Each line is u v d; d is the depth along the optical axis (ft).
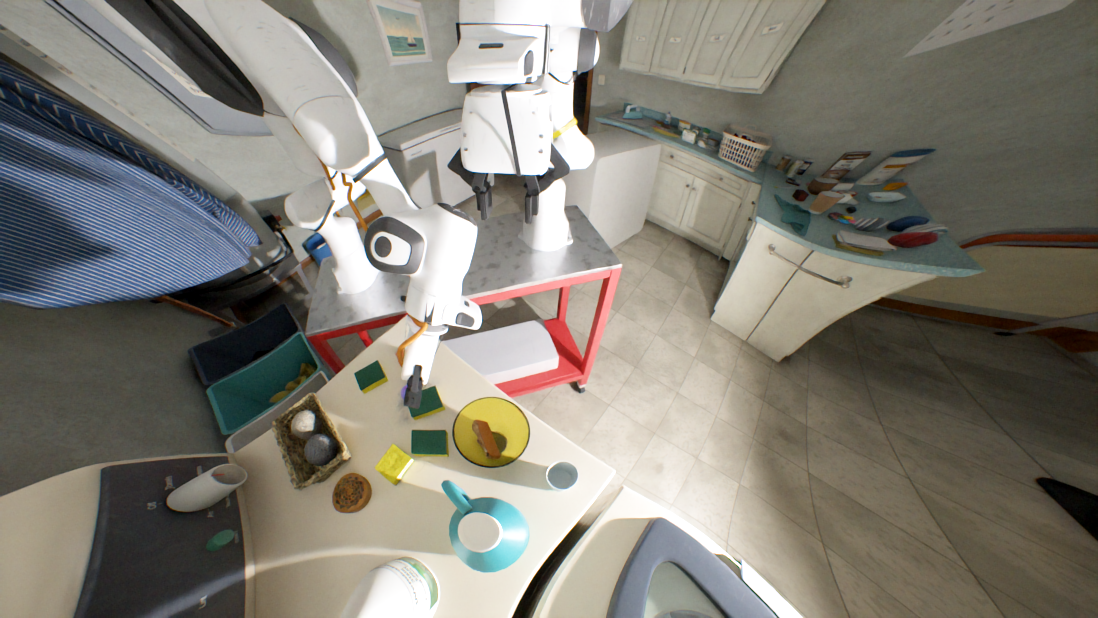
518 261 3.335
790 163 6.709
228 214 3.228
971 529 4.234
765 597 1.398
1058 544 4.320
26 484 2.262
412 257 1.429
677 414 5.246
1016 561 4.123
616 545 1.561
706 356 6.103
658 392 5.572
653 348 6.249
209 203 3.096
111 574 1.261
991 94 5.453
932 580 3.835
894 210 4.970
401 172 7.350
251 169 5.690
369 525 1.566
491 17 0.639
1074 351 6.460
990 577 3.974
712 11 5.544
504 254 3.407
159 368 3.402
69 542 1.302
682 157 7.153
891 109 5.723
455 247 1.474
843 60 5.678
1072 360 6.334
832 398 5.299
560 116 2.385
